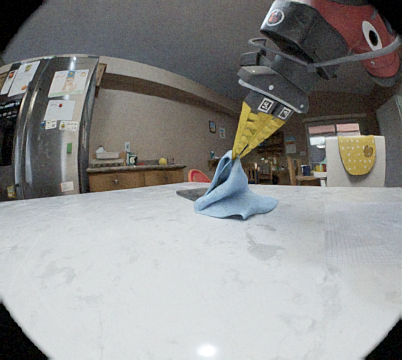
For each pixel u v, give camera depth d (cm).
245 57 15.6
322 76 9.7
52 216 14.9
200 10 93.3
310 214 16.1
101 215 20.0
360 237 6.7
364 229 7.4
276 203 23.8
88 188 100.2
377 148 26.1
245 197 26.9
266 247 10.6
